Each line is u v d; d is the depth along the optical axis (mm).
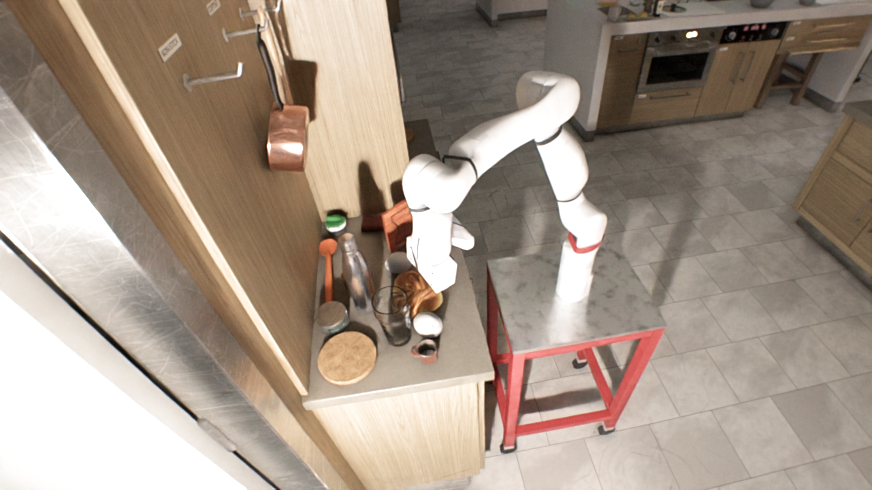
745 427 1743
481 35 5557
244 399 712
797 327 2067
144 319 542
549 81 764
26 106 350
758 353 1985
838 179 2230
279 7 924
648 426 1789
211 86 722
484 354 1059
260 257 847
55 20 401
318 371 1057
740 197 2825
